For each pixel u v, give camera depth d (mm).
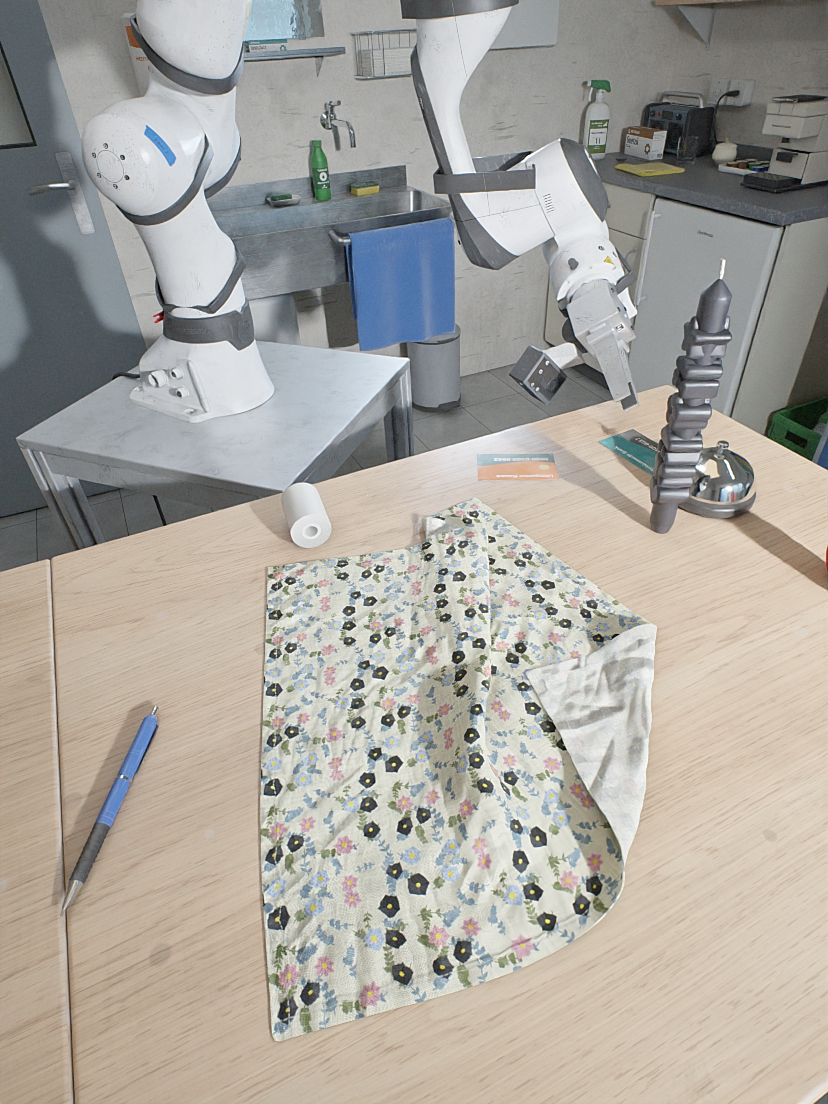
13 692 496
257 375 976
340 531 639
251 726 464
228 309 899
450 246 2270
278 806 414
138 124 705
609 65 2705
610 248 822
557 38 2557
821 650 498
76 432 941
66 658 522
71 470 936
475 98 2549
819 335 2342
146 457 878
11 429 2271
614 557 592
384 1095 301
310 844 394
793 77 2392
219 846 396
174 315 897
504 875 373
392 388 1063
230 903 370
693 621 527
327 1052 315
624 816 387
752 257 2117
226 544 629
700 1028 316
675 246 2385
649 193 2421
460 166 776
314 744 449
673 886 368
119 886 380
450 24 671
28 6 1706
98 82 2040
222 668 507
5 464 2328
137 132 703
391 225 2227
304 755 442
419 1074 307
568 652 504
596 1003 326
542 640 515
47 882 383
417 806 410
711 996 326
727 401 2385
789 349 2313
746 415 2418
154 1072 311
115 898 375
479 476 704
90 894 377
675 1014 321
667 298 2493
